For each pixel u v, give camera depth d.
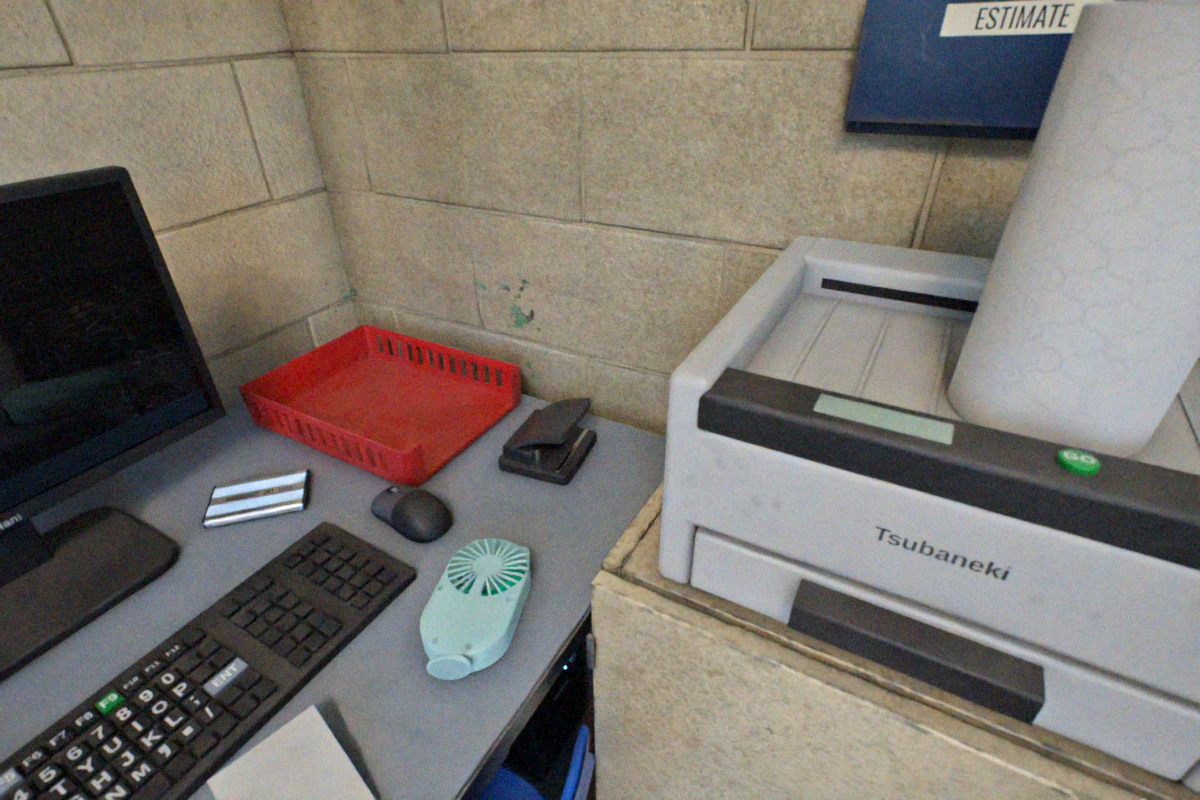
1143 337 0.326
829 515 0.392
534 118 0.806
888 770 0.441
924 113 0.556
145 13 0.793
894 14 0.534
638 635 0.517
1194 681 0.326
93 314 0.644
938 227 0.632
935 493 0.350
